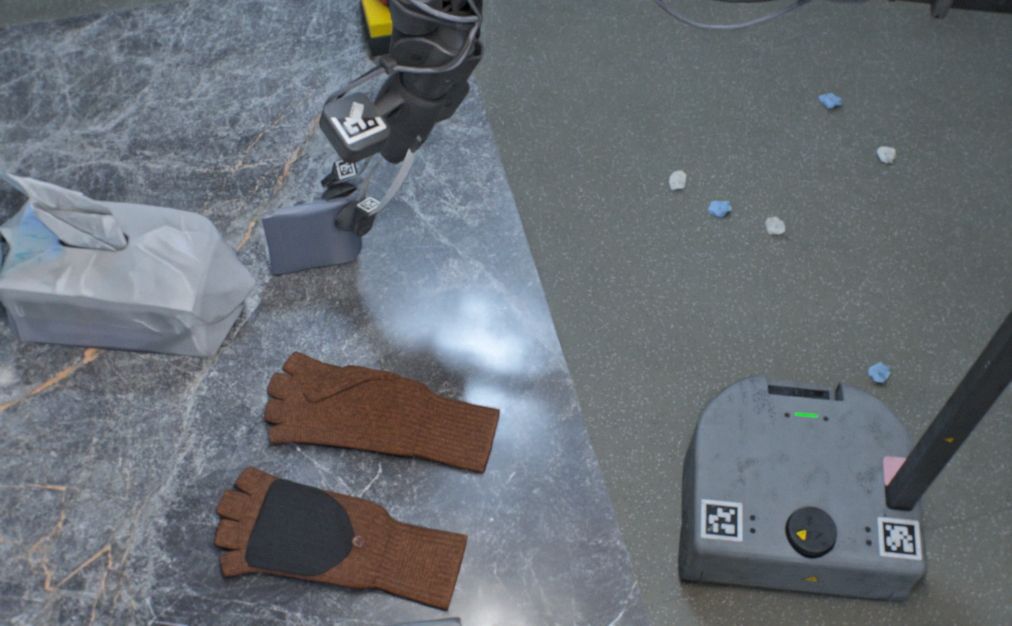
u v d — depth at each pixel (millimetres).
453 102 1160
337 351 1313
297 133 1466
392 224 1403
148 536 1197
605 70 2526
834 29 2614
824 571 1848
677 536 2002
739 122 2468
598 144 2423
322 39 1546
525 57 2536
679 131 2449
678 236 2315
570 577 1193
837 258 2304
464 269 1375
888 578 1848
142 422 1260
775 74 2540
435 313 1343
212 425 1262
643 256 2288
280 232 1297
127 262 1237
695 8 2629
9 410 1261
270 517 1188
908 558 1829
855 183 2399
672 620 1929
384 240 1391
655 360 2173
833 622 1938
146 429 1257
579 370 2156
